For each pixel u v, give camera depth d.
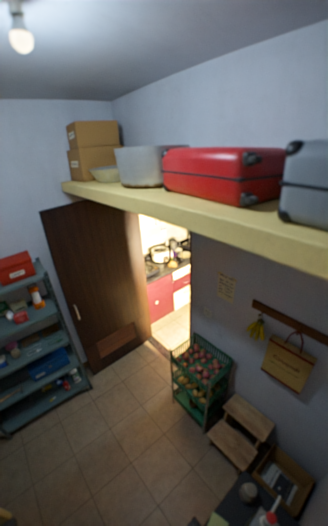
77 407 2.242
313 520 1.072
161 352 2.921
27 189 1.691
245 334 1.574
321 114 0.792
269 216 0.660
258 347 1.512
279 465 1.672
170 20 0.686
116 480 1.650
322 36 0.690
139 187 1.158
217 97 1.110
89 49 0.854
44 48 0.795
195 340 2.046
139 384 2.500
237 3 0.598
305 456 1.468
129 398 2.342
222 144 1.201
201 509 1.461
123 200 1.080
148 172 1.104
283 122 0.915
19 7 0.493
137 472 1.703
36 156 1.649
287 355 1.232
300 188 0.524
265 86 0.910
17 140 1.521
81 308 2.191
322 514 1.010
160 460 1.783
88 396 2.363
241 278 1.439
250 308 1.459
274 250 0.559
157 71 1.197
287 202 0.563
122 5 0.589
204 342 1.963
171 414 2.164
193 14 0.654
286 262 0.543
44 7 0.557
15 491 1.555
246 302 1.471
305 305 1.137
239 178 0.674
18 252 1.803
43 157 1.686
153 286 3.049
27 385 1.964
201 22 0.703
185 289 3.550
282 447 1.642
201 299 1.843
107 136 1.684
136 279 2.587
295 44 0.761
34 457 1.790
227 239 0.671
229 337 1.724
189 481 1.630
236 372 1.799
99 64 1.026
